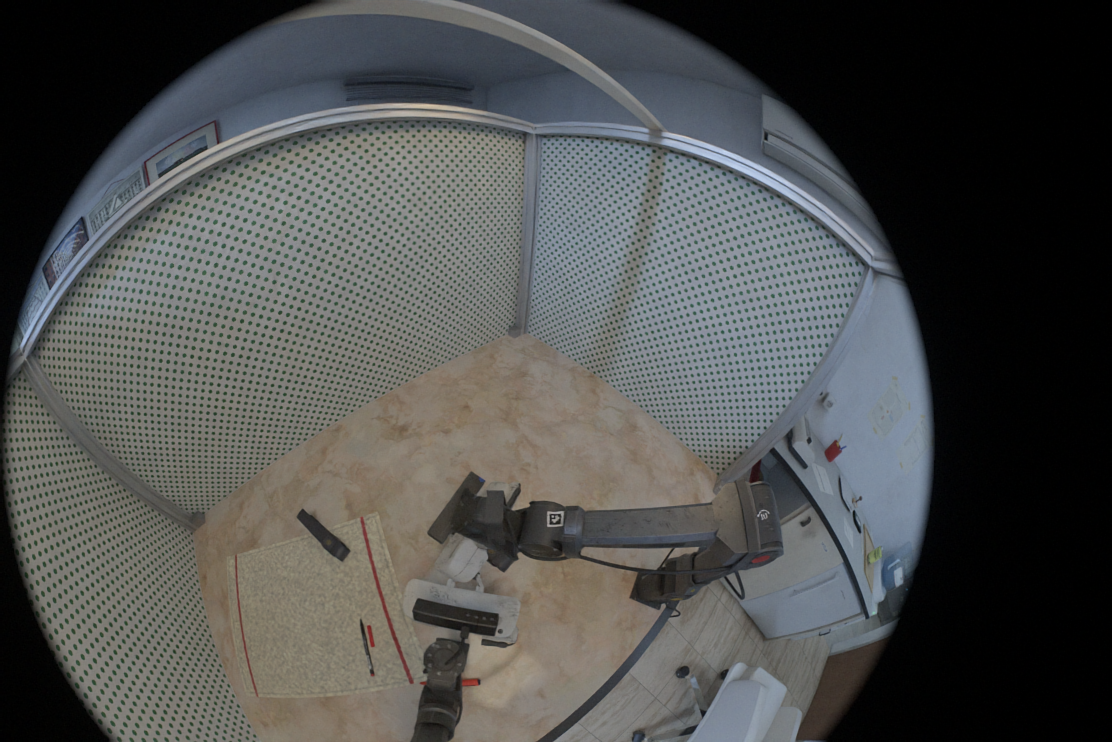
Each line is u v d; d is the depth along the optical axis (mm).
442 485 660
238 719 219
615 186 411
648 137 221
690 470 642
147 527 338
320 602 477
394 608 481
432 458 709
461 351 961
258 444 637
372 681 378
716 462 607
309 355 599
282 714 287
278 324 488
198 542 531
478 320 906
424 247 592
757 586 708
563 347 951
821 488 394
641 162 305
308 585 499
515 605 388
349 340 652
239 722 213
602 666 379
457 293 769
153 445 365
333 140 253
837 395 367
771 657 521
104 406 200
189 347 348
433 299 733
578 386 861
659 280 506
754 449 444
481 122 335
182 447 445
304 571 519
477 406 816
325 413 750
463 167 456
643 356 688
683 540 198
